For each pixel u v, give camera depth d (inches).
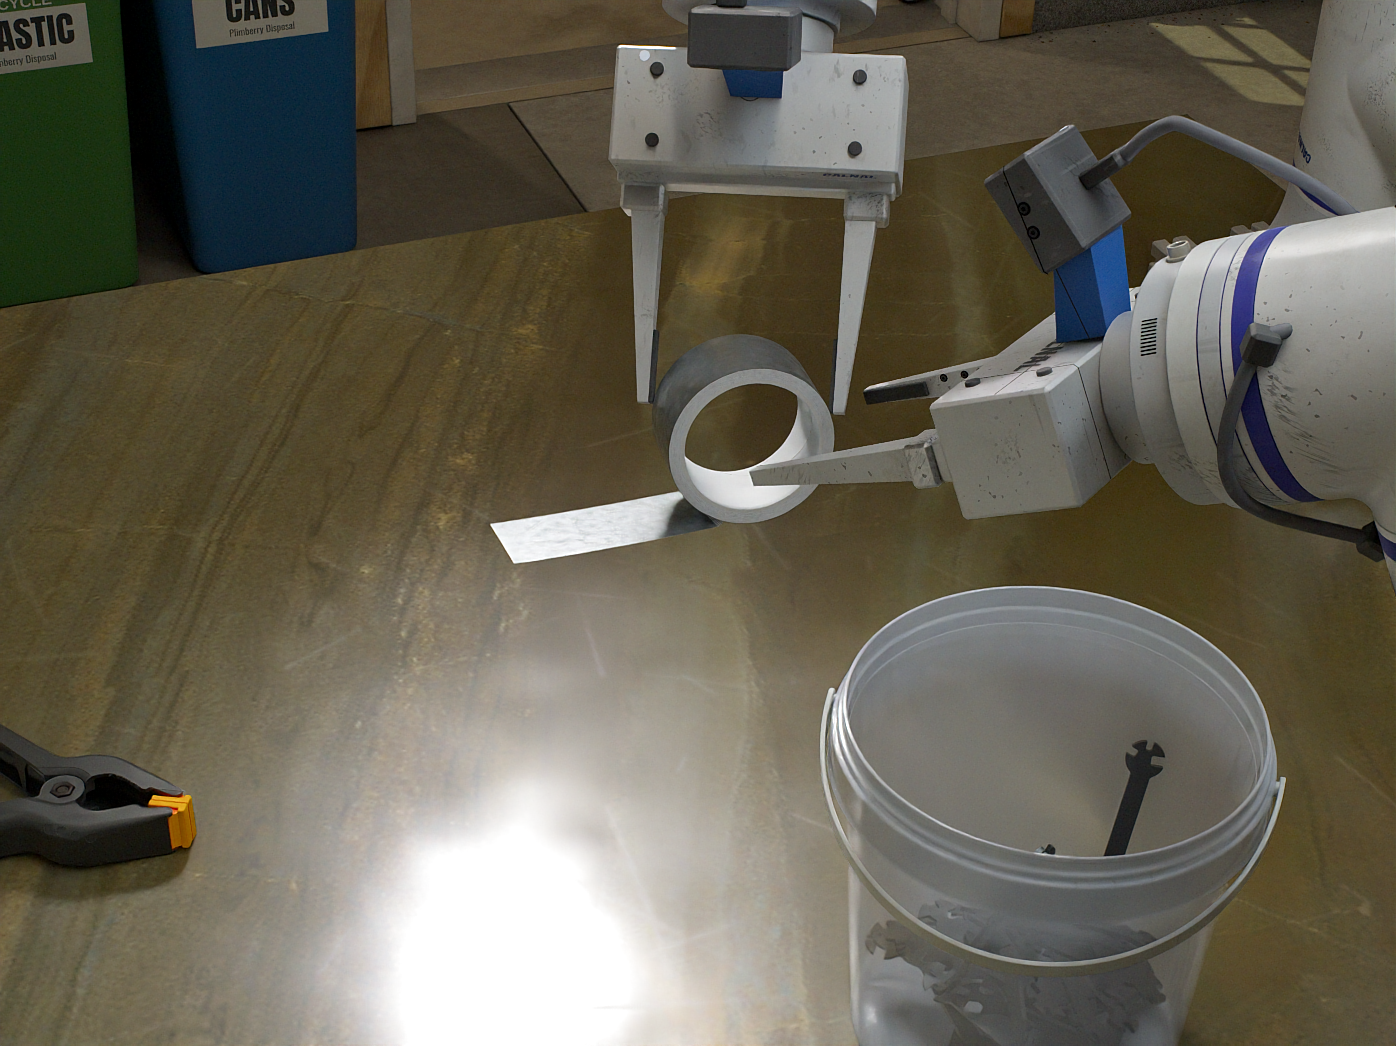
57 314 67.10
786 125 39.86
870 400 40.38
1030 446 33.95
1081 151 34.96
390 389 64.25
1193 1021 46.08
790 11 37.12
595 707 53.46
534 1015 45.83
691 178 40.61
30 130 117.43
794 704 53.70
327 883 48.66
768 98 39.93
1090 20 155.65
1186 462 33.49
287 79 120.88
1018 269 70.51
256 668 54.32
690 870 49.21
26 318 66.89
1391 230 31.57
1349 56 59.36
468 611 56.26
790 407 63.96
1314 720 53.65
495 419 63.14
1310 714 53.83
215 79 119.43
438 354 65.79
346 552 58.08
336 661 54.60
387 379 64.66
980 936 43.57
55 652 54.64
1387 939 48.03
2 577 56.94
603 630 55.77
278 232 125.93
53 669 54.13
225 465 61.07
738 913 48.22
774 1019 45.88
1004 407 33.93
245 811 50.38
